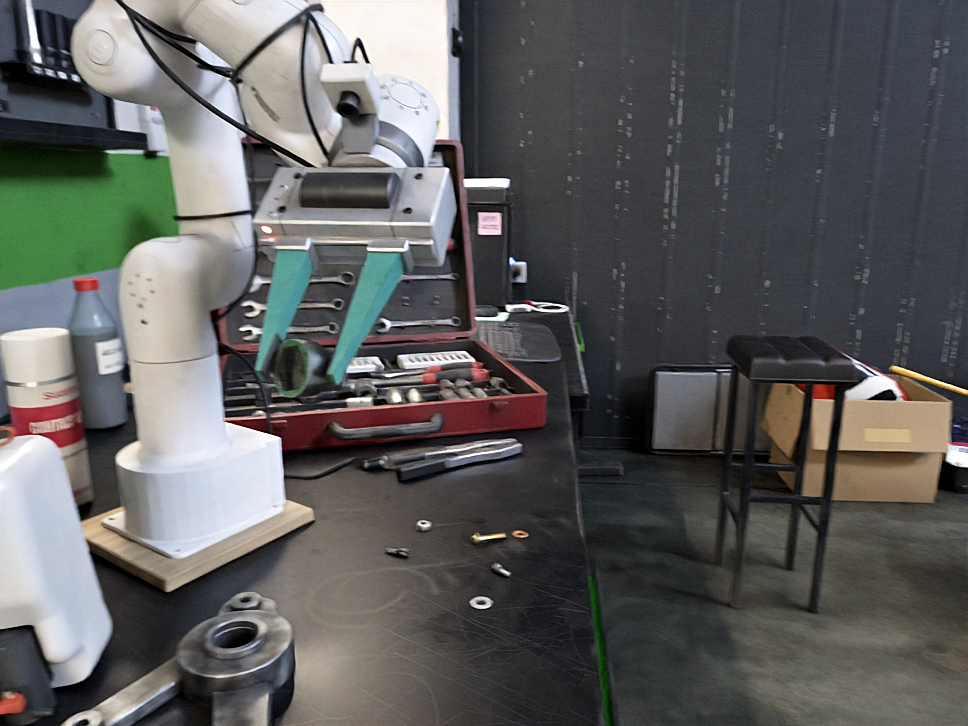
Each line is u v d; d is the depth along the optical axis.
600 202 3.084
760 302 3.125
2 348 0.737
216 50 0.609
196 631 0.538
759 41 2.881
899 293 3.070
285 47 0.582
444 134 2.714
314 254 0.539
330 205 0.534
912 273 3.043
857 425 2.668
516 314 2.507
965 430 2.985
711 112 2.961
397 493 0.839
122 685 0.518
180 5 0.592
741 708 1.684
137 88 0.621
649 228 3.093
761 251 3.075
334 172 0.541
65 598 0.488
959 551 2.388
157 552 0.677
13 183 1.116
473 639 0.571
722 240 3.079
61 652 0.483
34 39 1.076
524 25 2.938
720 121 2.966
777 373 1.884
